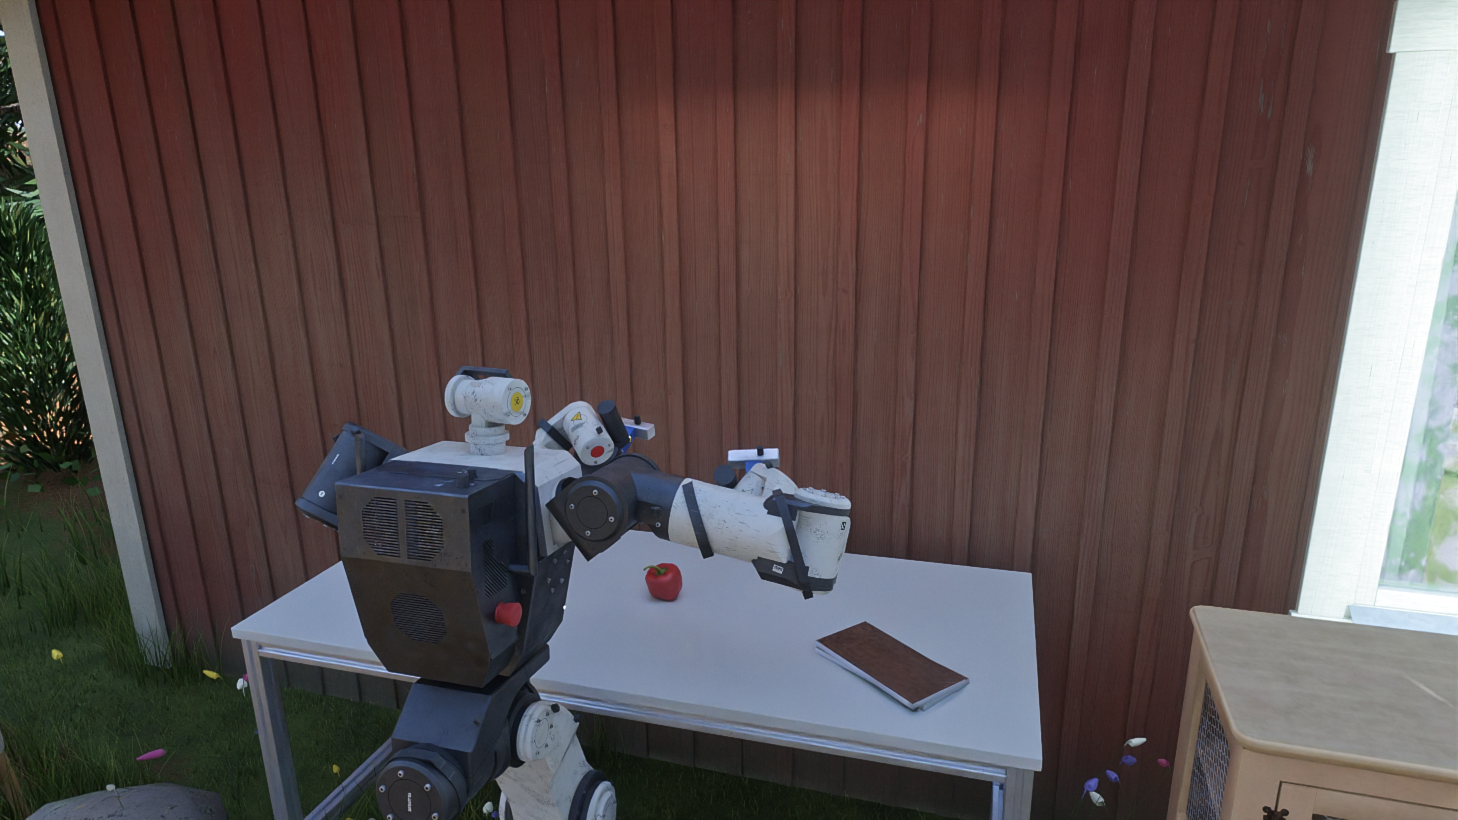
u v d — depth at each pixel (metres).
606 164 2.211
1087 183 1.910
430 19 2.262
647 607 1.957
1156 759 2.207
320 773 2.628
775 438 2.284
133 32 2.530
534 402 2.472
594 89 2.182
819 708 1.587
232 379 2.764
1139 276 1.928
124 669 3.168
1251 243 1.848
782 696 1.625
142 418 2.942
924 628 1.851
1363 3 1.686
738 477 2.335
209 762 2.684
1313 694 1.391
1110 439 2.026
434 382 2.540
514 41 2.210
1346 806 1.283
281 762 1.993
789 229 2.118
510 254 2.358
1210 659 1.493
